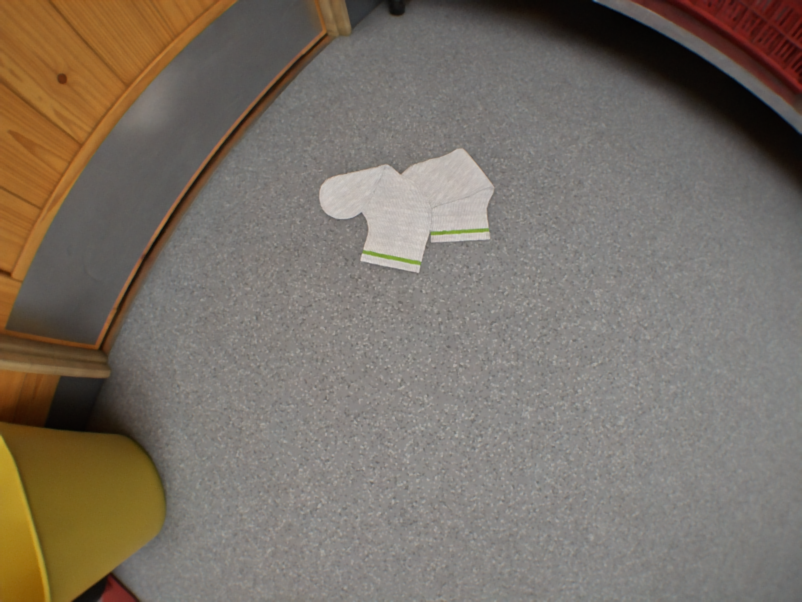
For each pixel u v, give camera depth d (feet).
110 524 0.873
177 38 1.191
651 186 1.540
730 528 0.953
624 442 1.212
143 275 1.672
